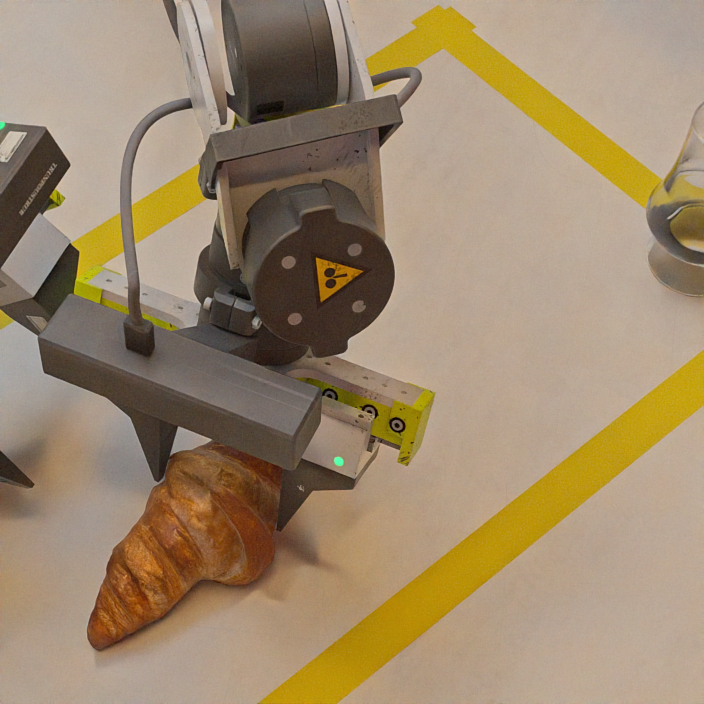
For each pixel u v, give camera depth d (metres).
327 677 0.808
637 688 0.809
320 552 0.848
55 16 1.071
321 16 0.681
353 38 0.679
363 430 0.761
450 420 0.897
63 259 0.806
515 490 0.872
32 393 0.901
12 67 1.044
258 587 0.836
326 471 0.781
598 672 0.813
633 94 1.042
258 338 0.752
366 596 0.834
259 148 0.658
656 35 1.073
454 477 0.876
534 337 0.931
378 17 1.077
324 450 0.773
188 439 0.886
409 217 0.980
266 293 0.670
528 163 1.006
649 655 0.819
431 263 0.960
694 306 0.946
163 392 0.683
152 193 0.986
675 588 0.841
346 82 0.692
